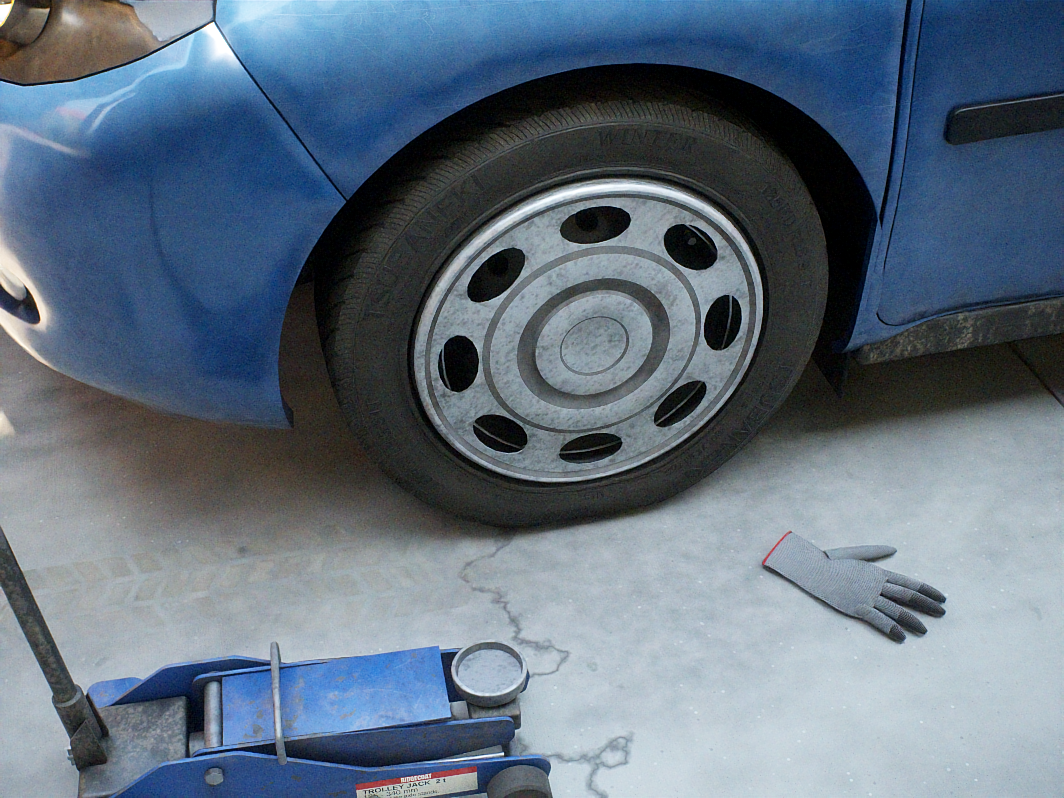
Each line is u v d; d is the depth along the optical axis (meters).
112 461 1.947
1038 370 2.091
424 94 1.425
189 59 1.390
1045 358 2.113
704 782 1.524
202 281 1.510
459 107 1.440
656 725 1.585
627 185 1.549
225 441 1.978
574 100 1.502
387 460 1.701
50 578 1.772
